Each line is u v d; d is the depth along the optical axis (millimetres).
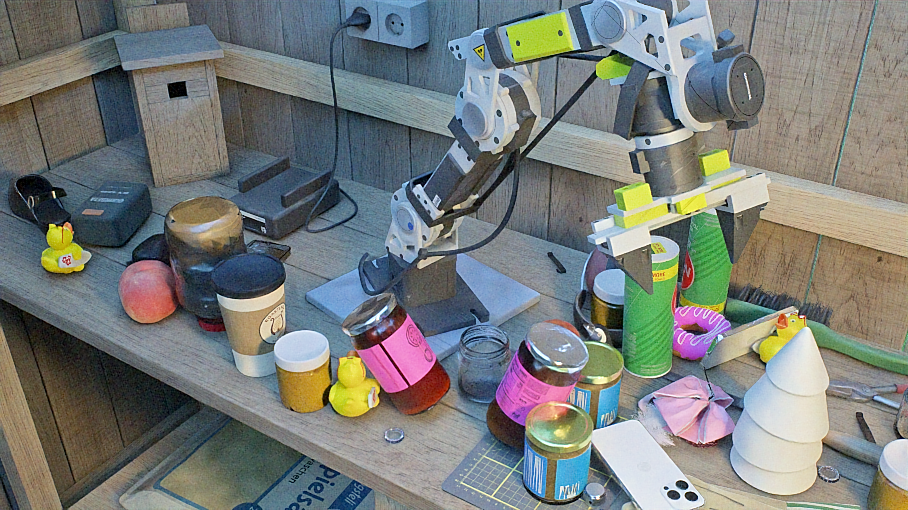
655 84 856
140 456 2035
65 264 1361
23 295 1348
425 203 1171
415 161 1620
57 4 1705
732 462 1031
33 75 1667
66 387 1984
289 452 1922
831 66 1146
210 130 1640
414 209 1200
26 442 1761
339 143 1708
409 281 1254
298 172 1595
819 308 1251
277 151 1818
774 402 955
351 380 1076
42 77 1684
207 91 1603
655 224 909
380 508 1094
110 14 1810
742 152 1265
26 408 1738
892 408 1122
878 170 1171
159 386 2231
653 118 869
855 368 1191
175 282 1289
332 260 1432
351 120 1664
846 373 1182
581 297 1272
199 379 1175
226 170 1691
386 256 1414
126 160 1757
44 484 1829
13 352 1842
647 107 868
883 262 1222
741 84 805
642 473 981
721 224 948
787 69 1179
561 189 1468
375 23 1467
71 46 1739
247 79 1720
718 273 1239
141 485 1887
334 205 1593
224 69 1744
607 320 1221
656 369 1164
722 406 1102
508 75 1045
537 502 987
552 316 1297
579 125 1395
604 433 1036
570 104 1024
